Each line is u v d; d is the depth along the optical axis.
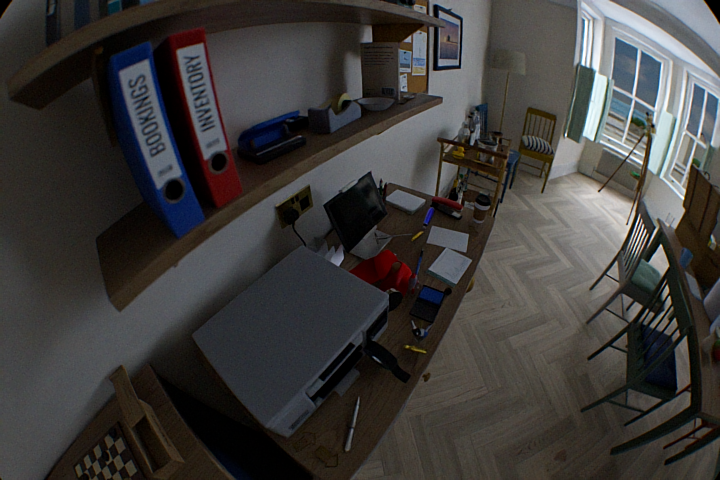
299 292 0.613
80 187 0.284
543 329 1.381
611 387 0.960
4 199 0.125
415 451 0.984
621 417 0.786
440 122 1.645
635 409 0.655
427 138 1.546
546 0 1.440
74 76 0.144
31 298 0.210
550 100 2.246
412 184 1.602
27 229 0.191
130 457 0.293
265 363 0.479
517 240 2.008
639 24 0.862
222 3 0.194
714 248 0.475
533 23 1.762
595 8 1.259
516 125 2.727
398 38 0.695
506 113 2.716
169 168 0.256
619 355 1.093
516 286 1.659
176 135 0.302
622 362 1.048
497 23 2.028
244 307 0.583
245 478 0.400
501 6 1.842
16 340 0.160
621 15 1.001
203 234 0.326
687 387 0.496
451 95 1.654
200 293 0.625
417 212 1.073
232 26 0.355
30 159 0.164
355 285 0.621
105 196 0.339
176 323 0.578
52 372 0.248
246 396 0.425
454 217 1.028
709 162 0.843
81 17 0.078
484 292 1.651
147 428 0.361
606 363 1.089
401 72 1.000
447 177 2.266
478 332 1.437
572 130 2.291
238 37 0.427
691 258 0.597
